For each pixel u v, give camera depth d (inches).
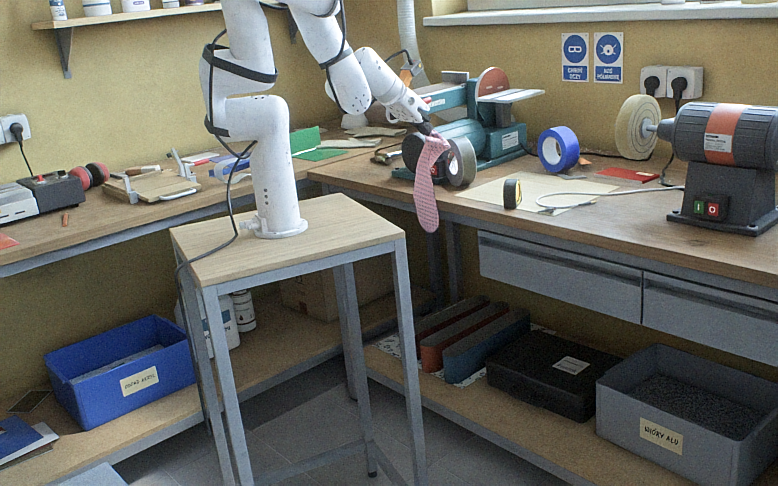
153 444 89.48
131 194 85.90
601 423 78.43
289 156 64.33
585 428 80.96
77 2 97.17
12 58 93.28
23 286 99.80
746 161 58.25
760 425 67.83
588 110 90.84
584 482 74.35
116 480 37.42
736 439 72.33
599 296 65.68
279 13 117.83
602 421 78.23
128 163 106.21
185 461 95.20
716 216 59.68
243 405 106.80
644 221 64.34
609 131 89.47
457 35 103.49
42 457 85.14
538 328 104.04
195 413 92.64
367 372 99.96
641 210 67.19
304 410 103.99
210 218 116.82
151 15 94.81
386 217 128.72
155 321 105.23
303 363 102.81
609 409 76.94
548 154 83.22
